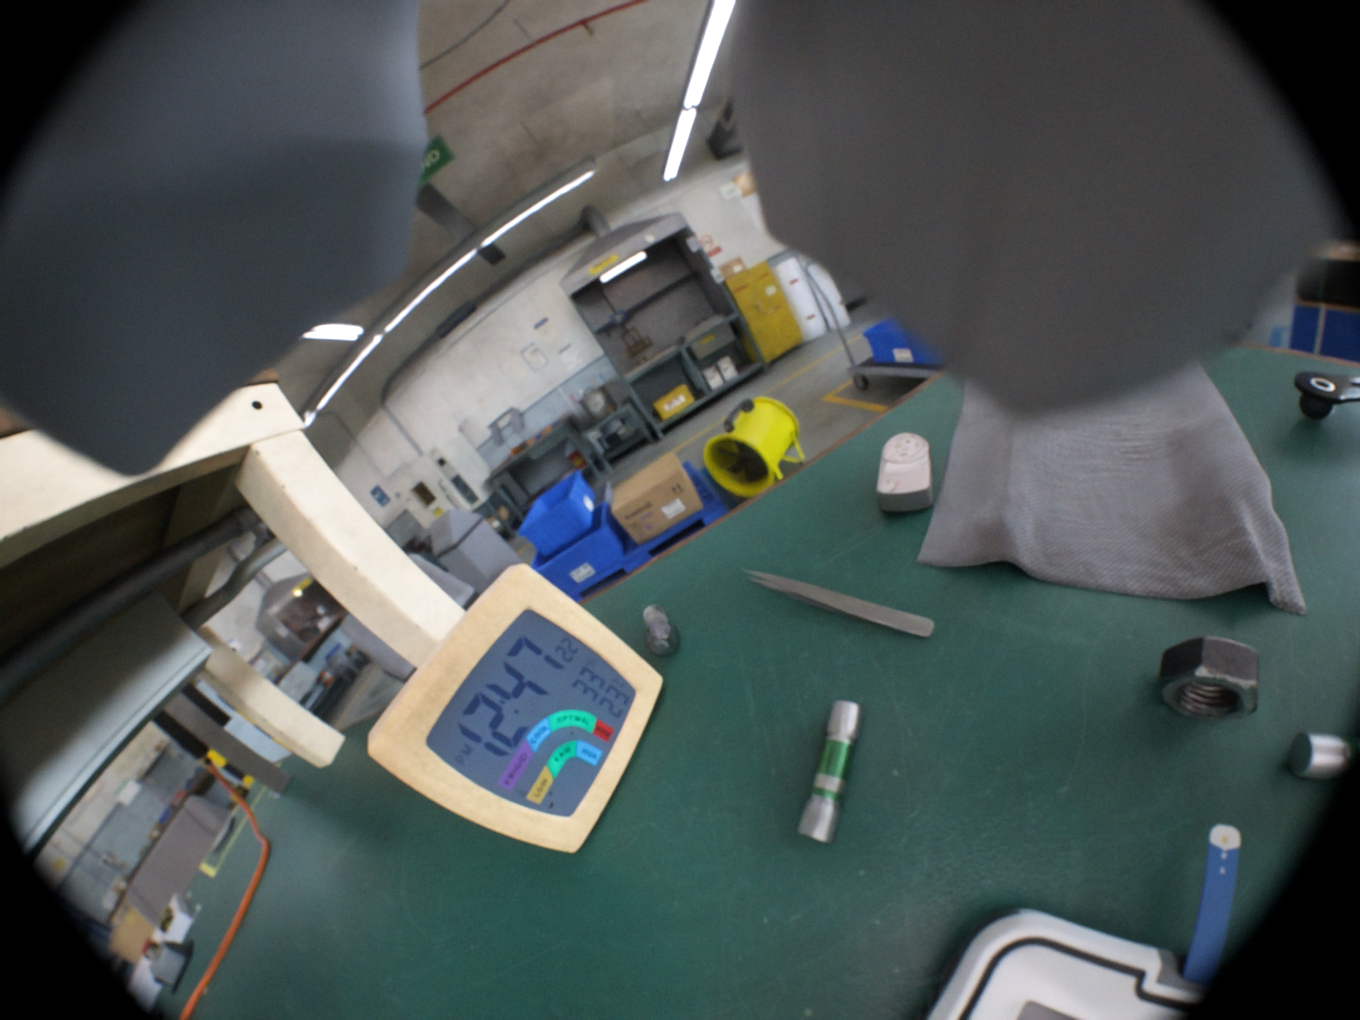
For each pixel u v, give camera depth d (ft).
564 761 0.410
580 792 0.403
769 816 0.320
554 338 12.338
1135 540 0.254
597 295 11.825
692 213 11.162
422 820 0.529
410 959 0.234
